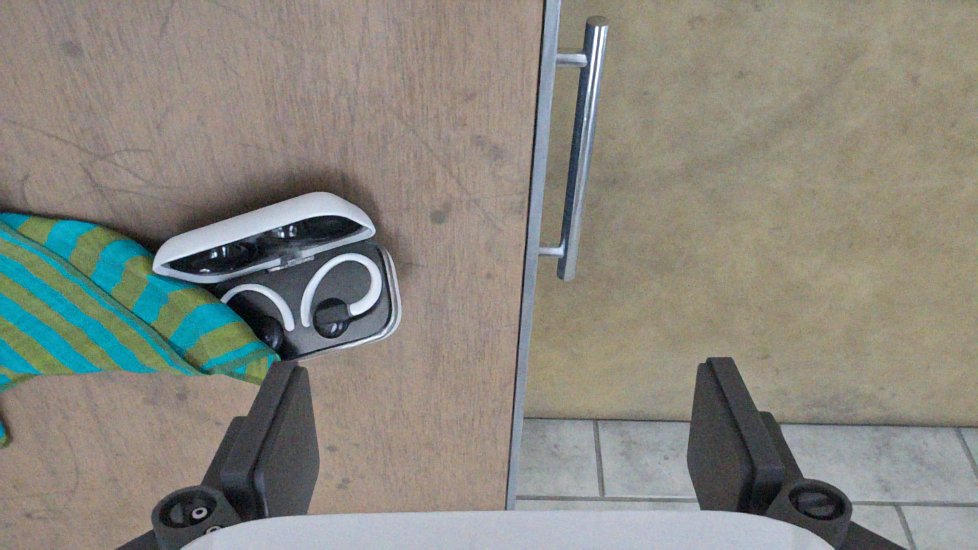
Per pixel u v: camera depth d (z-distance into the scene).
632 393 1.903
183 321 0.379
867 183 1.468
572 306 1.690
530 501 1.802
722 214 1.516
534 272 0.365
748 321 1.729
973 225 1.542
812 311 1.708
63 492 0.490
